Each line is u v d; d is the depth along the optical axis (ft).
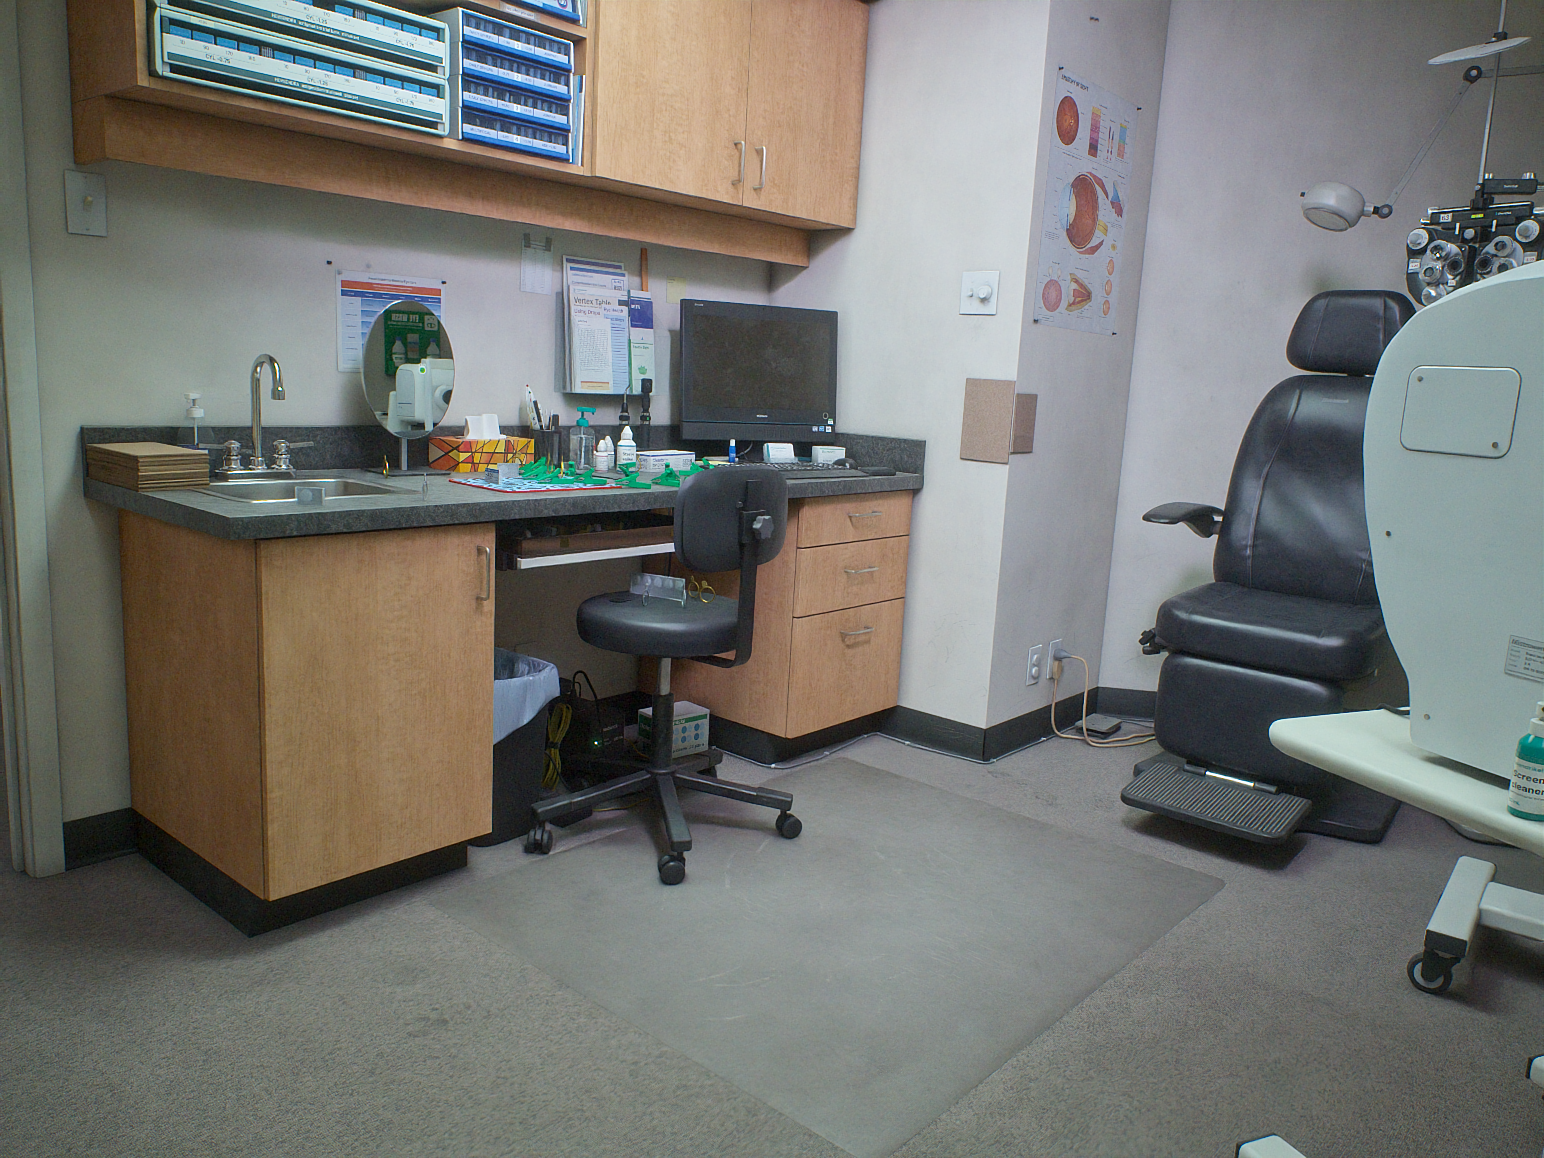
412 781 7.451
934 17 10.601
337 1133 5.374
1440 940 7.012
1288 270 11.774
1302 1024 6.752
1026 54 10.051
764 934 7.453
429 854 7.977
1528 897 7.521
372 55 7.688
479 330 9.626
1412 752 4.308
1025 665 11.407
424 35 7.746
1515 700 3.890
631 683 11.571
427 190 8.513
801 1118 5.649
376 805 7.279
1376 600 10.029
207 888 7.419
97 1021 6.143
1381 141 11.452
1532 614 3.832
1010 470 10.596
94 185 7.332
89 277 7.410
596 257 10.417
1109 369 11.771
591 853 8.527
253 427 7.829
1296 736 4.434
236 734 6.887
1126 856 8.998
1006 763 11.052
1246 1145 4.932
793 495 9.735
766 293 12.158
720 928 7.500
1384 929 8.018
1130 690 12.703
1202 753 9.739
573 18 8.569
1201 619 9.651
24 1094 5.528
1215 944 7.669
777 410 11.280
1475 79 9.642
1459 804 3.822
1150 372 12.136
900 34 10.853
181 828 7.565
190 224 7.814
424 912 7.520
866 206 11.292
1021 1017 6.646
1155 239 11.913
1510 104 11.232
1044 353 10.728
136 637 7.744
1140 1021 6.690
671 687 11.310
